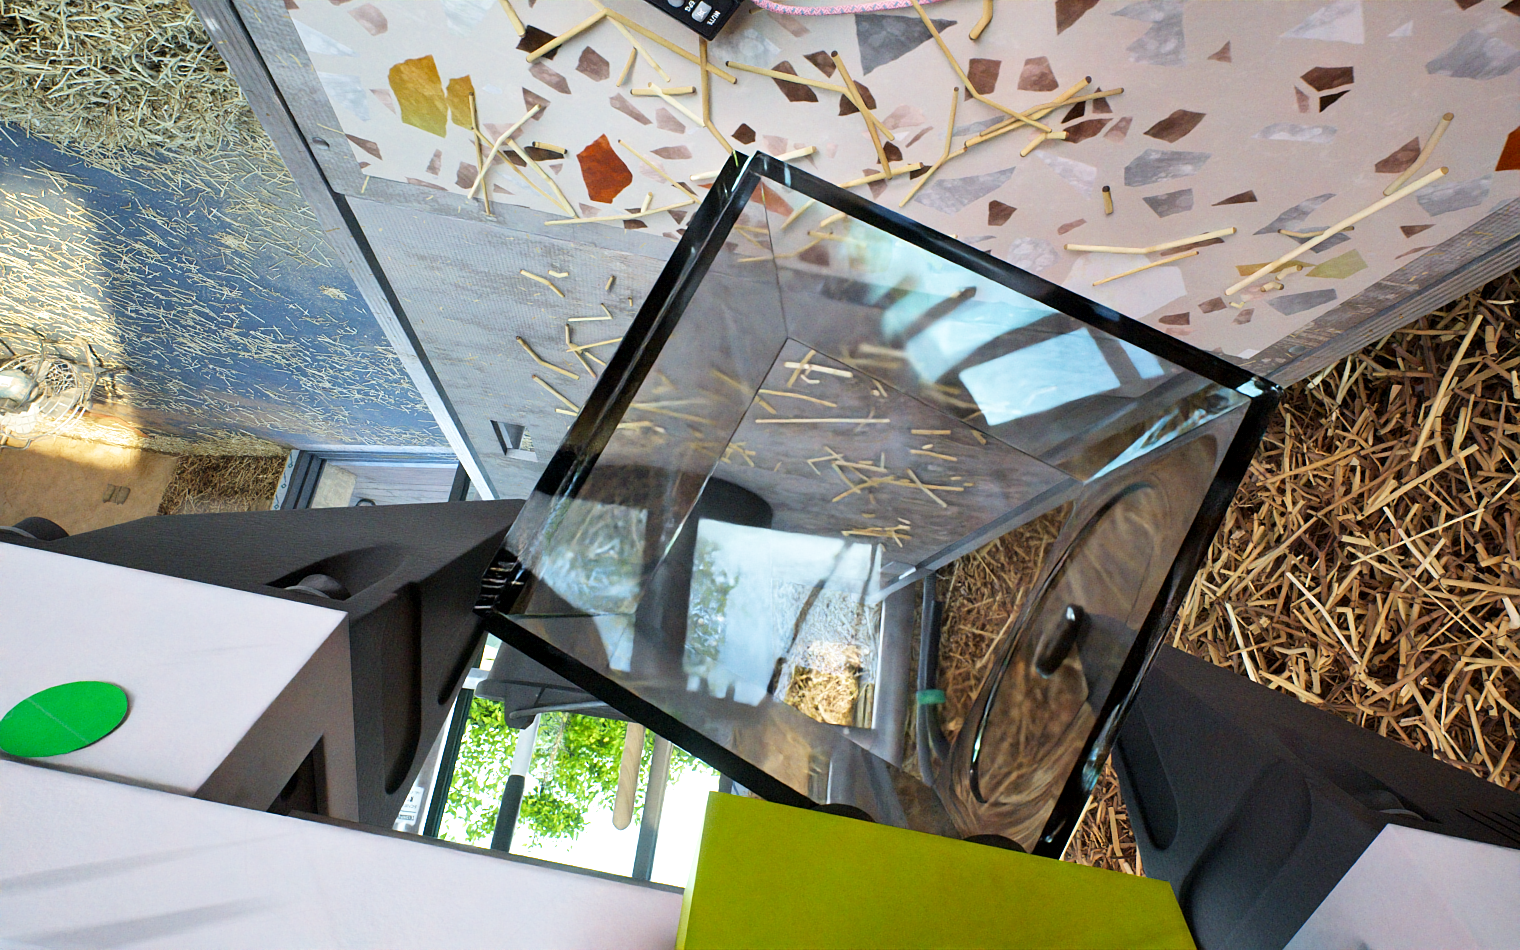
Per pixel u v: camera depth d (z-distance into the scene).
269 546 0.088
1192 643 0.748
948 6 0.283
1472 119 0.296
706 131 0.357
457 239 0.468
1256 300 0.416
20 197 2.381
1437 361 0.565
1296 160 0.325
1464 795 0.088
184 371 3.581
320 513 0.104
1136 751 0.116
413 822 1.072
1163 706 0.110
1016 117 0.319
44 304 3.090
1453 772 0.095
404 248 0.486
